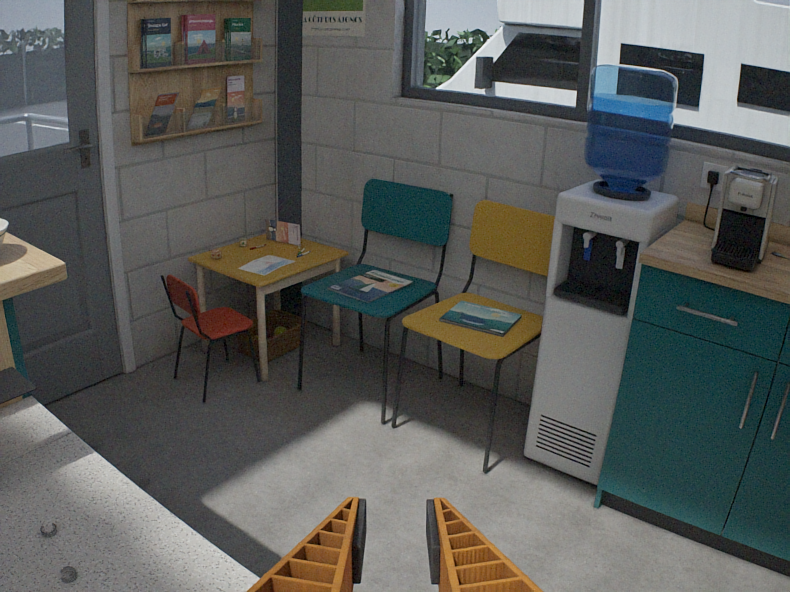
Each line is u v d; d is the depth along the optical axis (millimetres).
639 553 1957
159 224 2839
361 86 2830
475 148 2585
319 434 2535
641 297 1852
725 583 1811
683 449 1892
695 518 1922
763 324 1648
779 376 1654
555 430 2294
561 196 2040
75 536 697
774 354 1648
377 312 2468
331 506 2153
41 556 660
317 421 2617
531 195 2498
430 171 2745
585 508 2167
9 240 1033
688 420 1859
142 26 2444
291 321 3454
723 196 1751
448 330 2348
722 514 1860
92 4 2273
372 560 1931
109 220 2617
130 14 2404
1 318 895
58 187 2401
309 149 3123
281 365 3021
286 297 3512
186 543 708
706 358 1777
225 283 3241
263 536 2002
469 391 2870
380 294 2603
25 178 2276
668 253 1795
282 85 3103
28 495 752
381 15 2661
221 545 1950
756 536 1804
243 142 3092
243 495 2179
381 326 3162
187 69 2705
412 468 2361
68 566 644
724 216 1767
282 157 3238
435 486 2270
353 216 3072
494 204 2534
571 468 2296
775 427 1652
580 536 2039
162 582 650
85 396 2681
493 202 2536
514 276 2646
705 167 2056
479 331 2349
